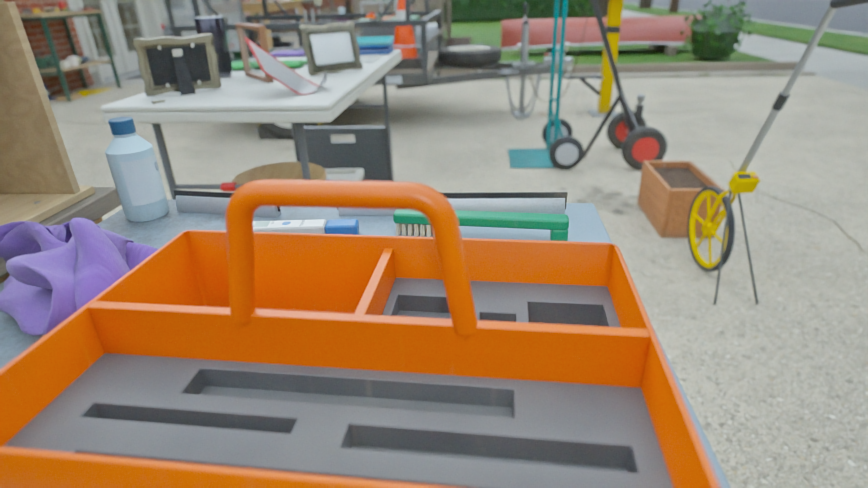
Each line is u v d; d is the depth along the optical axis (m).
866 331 1.625
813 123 3.885
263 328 0.350
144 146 0.686
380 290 0.407
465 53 4.015
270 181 0.304
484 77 4.033
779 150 3.315
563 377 0.336
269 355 0.360
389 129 2.488
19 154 0.707
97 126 4.469
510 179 2.972
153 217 0.714
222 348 0.363
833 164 3.044
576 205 0.722
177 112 1.347
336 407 0.323
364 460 0.286
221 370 0.359
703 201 2.157
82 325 0.358
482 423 0.307
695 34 6.565
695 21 6.609
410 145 3.665
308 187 0.298
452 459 0.285
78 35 6.253
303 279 0.479
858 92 4.831
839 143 3.413
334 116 1.347
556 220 0.607
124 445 0.300
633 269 2.011
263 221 0.657
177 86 1.500
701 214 2.182
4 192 0.736
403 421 0.311
